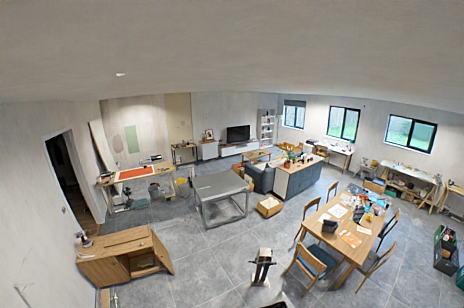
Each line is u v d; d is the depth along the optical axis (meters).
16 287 0.391
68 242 1.279
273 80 1.679
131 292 1.479
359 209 1.654
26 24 0.133
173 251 2.229
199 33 0.392
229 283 1.735
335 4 0.196
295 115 6.520
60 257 1.031
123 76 0.930
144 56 0.560
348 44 0.369
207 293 1.596
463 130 1.508
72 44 0.288
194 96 5.237
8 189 0.641
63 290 0.837
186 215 3.087
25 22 0.127
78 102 2.365
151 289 1.575
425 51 0.226
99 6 0.182
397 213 1.637
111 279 1.438
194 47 0.520
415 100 1.537
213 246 2.359
